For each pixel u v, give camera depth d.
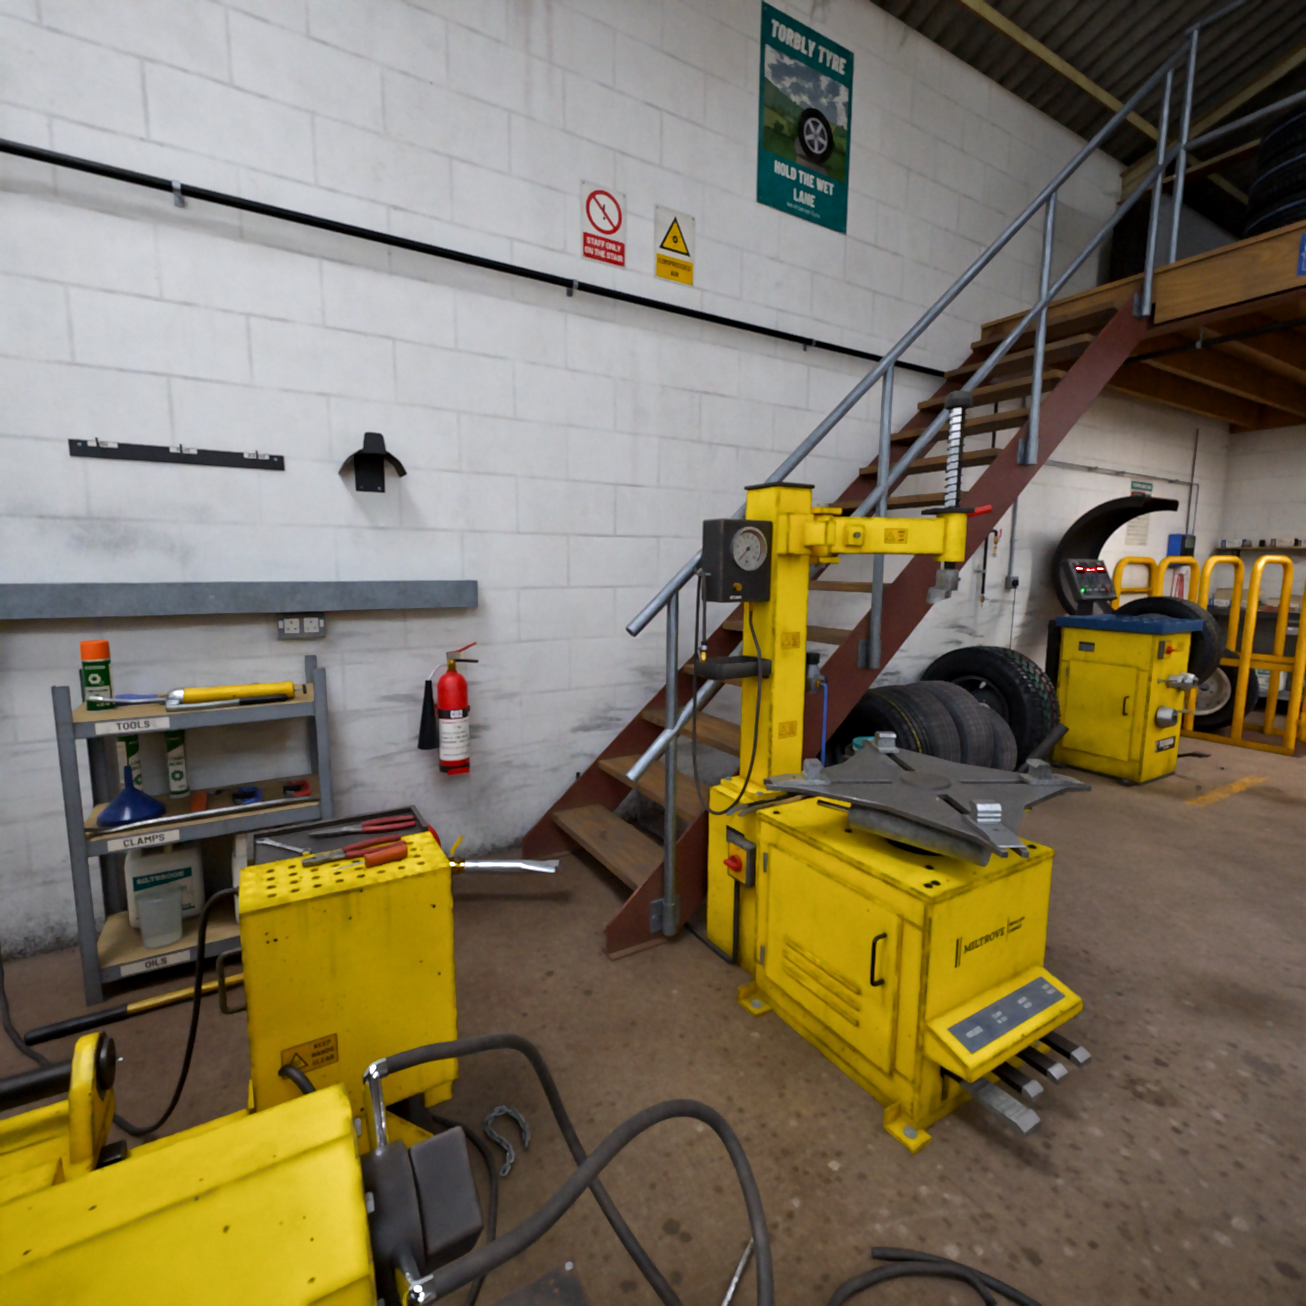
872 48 3.381
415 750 2.599
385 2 2.260
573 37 2.599
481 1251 0.546
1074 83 3.881
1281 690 5.660
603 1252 1.192
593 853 2.437
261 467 2.225
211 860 2.285
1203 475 5.874
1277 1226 1.249
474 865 2.348
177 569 2.143
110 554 2.051
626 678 3.057
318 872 1.179
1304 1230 1.242
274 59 2.121
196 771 2.233
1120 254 4.406
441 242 2.438
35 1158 1.030
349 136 2.251
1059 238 4.382
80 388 1.972
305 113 2.180
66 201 1.910
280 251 2.187
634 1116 0.690
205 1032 1.740
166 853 2.072
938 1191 1.314
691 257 2.978
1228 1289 1.139
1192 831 3.121
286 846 1.273
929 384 3.891
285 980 1.086
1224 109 4.181
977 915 1.467
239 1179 0.532
